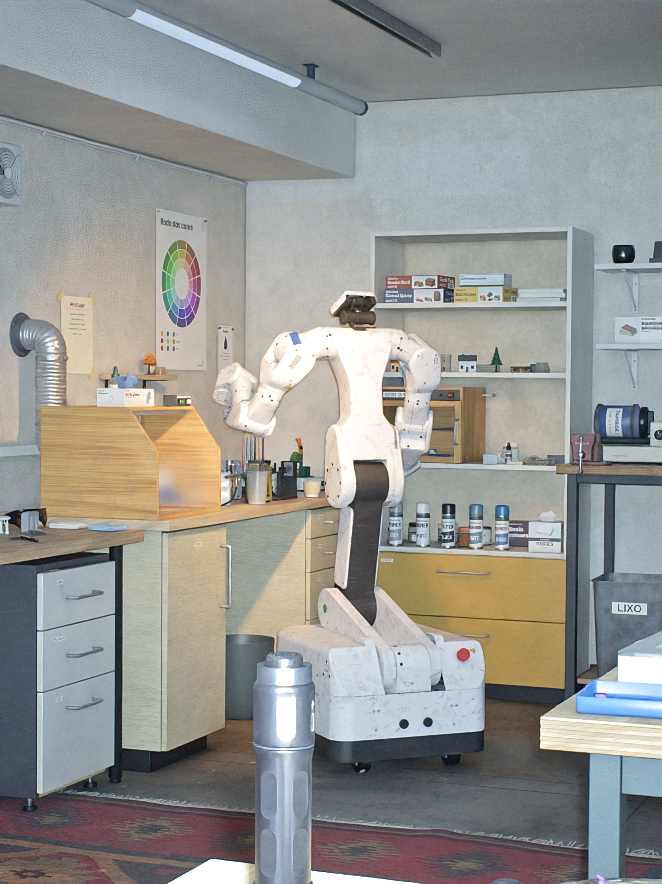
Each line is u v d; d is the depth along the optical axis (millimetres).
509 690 6487
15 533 4937
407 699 5237
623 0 5113
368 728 5188
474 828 4592
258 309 7149
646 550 6585
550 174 6682
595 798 2187
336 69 6252
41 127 5654
